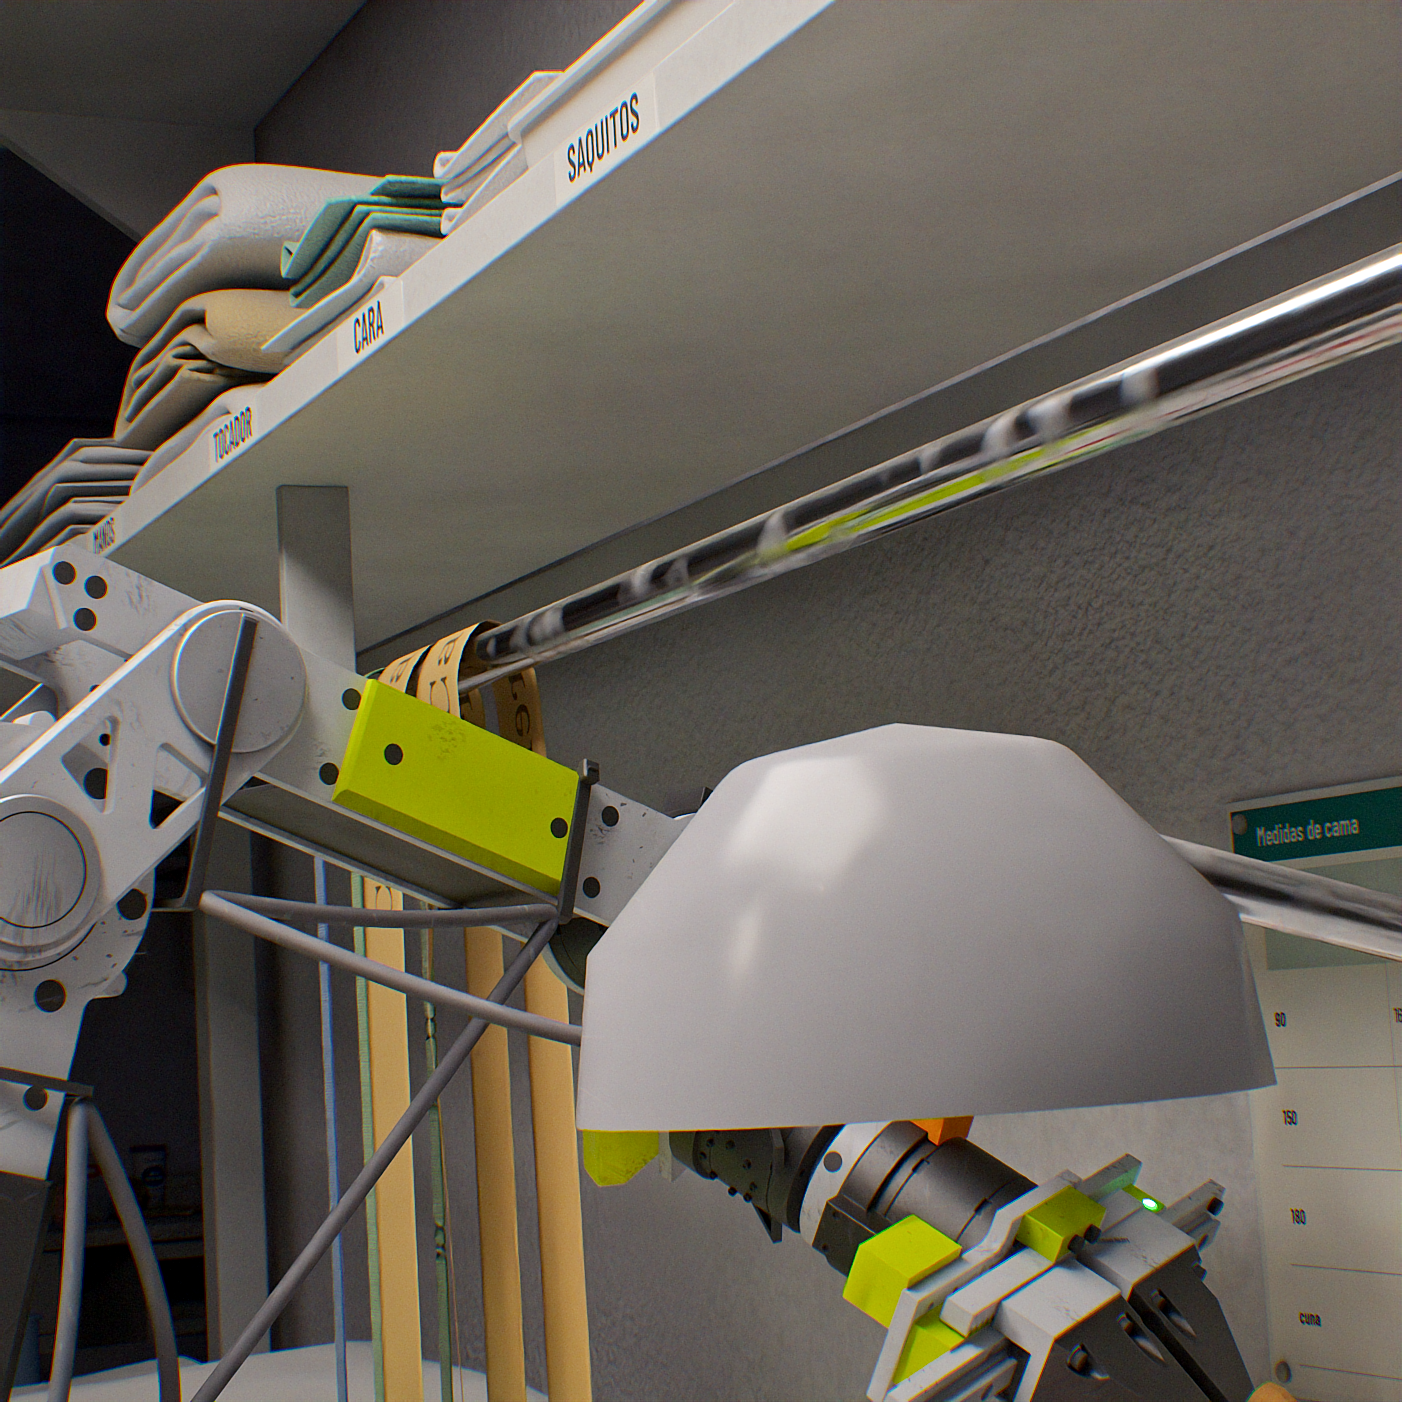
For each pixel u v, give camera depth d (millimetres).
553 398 1089
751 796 468
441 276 937
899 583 1259
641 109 784
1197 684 1050
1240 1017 456
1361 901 504
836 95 747
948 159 810
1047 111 771
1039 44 717
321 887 1176
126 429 1503
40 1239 734
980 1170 882
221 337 1314
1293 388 996
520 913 833
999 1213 857
